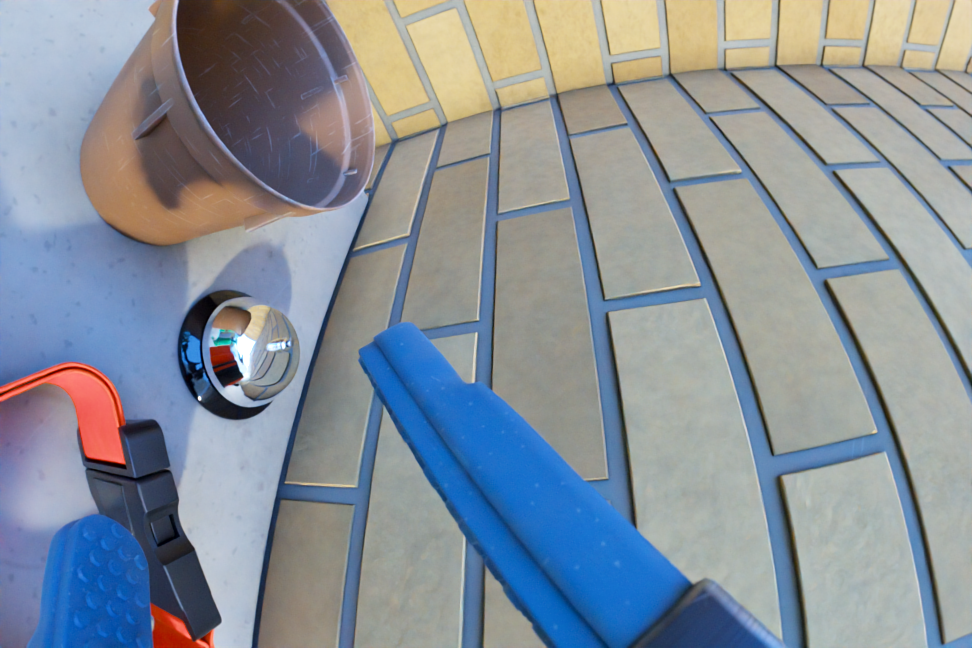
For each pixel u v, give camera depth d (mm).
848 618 107
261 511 214
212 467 188
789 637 116
